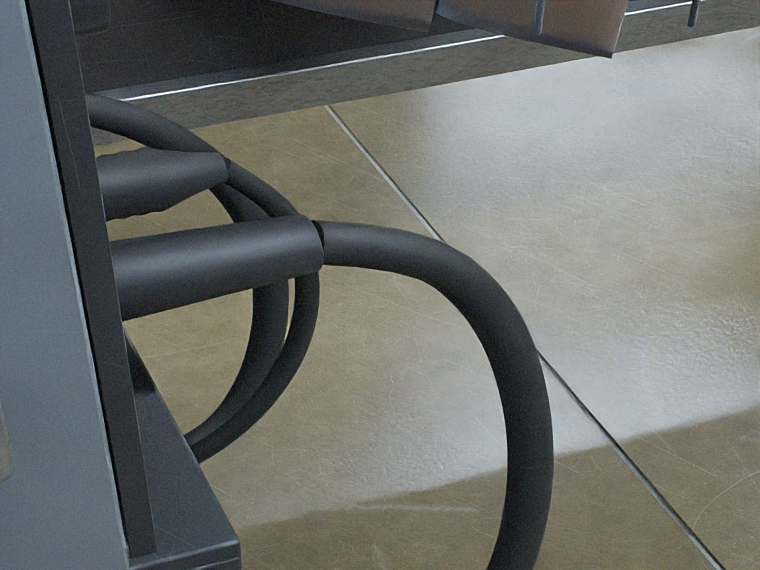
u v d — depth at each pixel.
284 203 0.746
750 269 1.470
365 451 1.274
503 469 1.259
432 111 1.685
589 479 1.252
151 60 1.105
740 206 1.550
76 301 0.500
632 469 1.267
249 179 0.728
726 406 1.321
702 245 1.499
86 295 0.510
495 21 0.993
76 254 0.497
